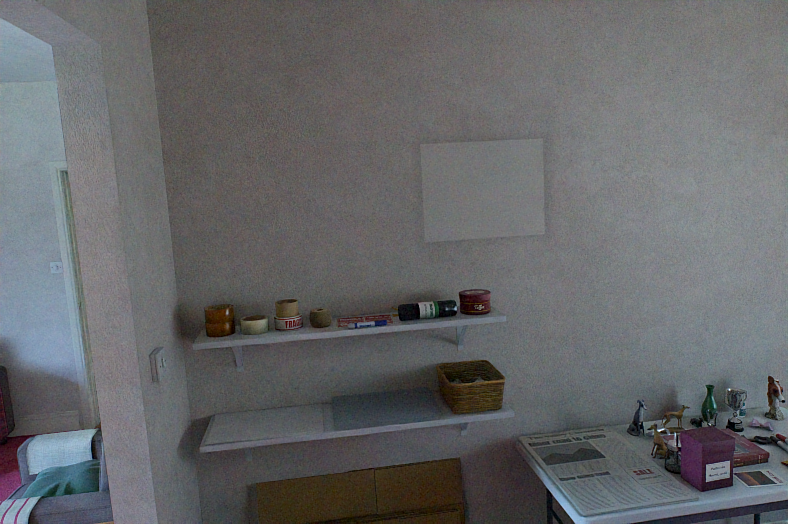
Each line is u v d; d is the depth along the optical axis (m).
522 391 2.433
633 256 2.429
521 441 2.362
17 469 4.001
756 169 2.462
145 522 1.711
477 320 2.132
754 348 2.572
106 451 1.668
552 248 2.372
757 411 2.535
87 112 1.547
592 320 2.439
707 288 2.499
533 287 2.381
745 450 2.119
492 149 2.283
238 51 2.099
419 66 2.200
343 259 2.252
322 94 2.161
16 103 4.263
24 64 3.699
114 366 1.641
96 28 1.505
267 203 2.182
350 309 2.281
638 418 2.358
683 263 2.468
